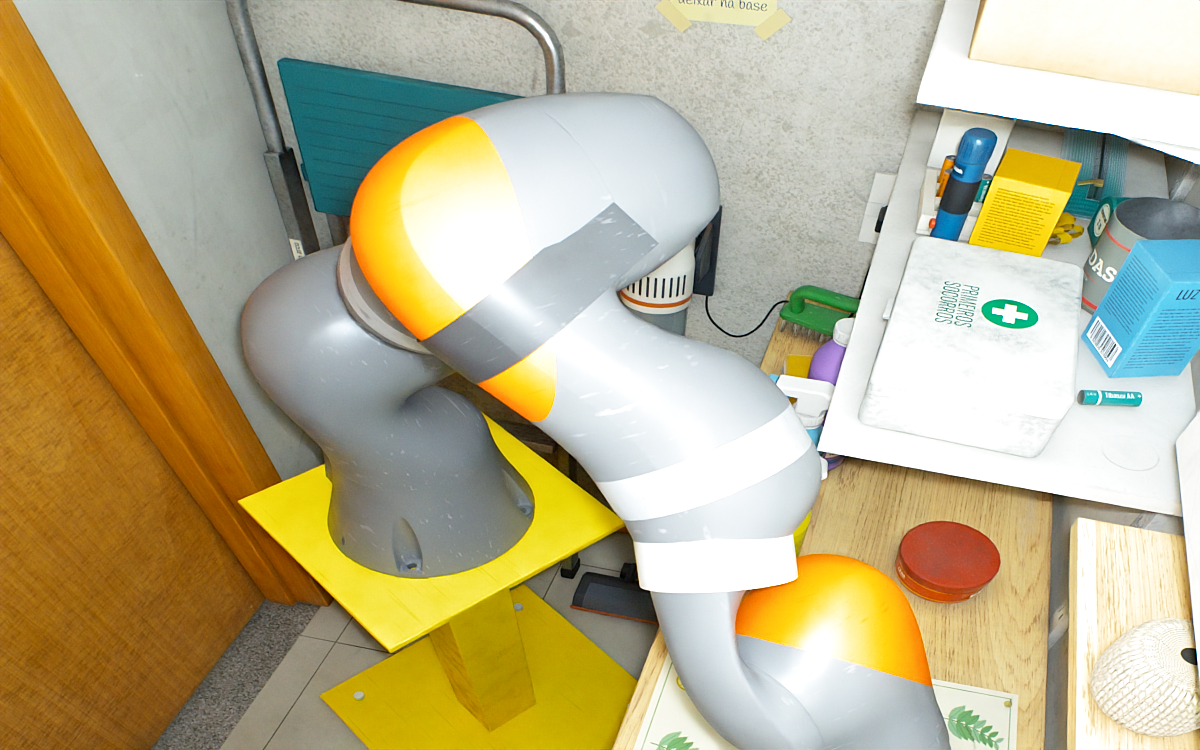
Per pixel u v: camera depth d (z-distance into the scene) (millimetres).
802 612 611
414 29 1155
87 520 1338
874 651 606
